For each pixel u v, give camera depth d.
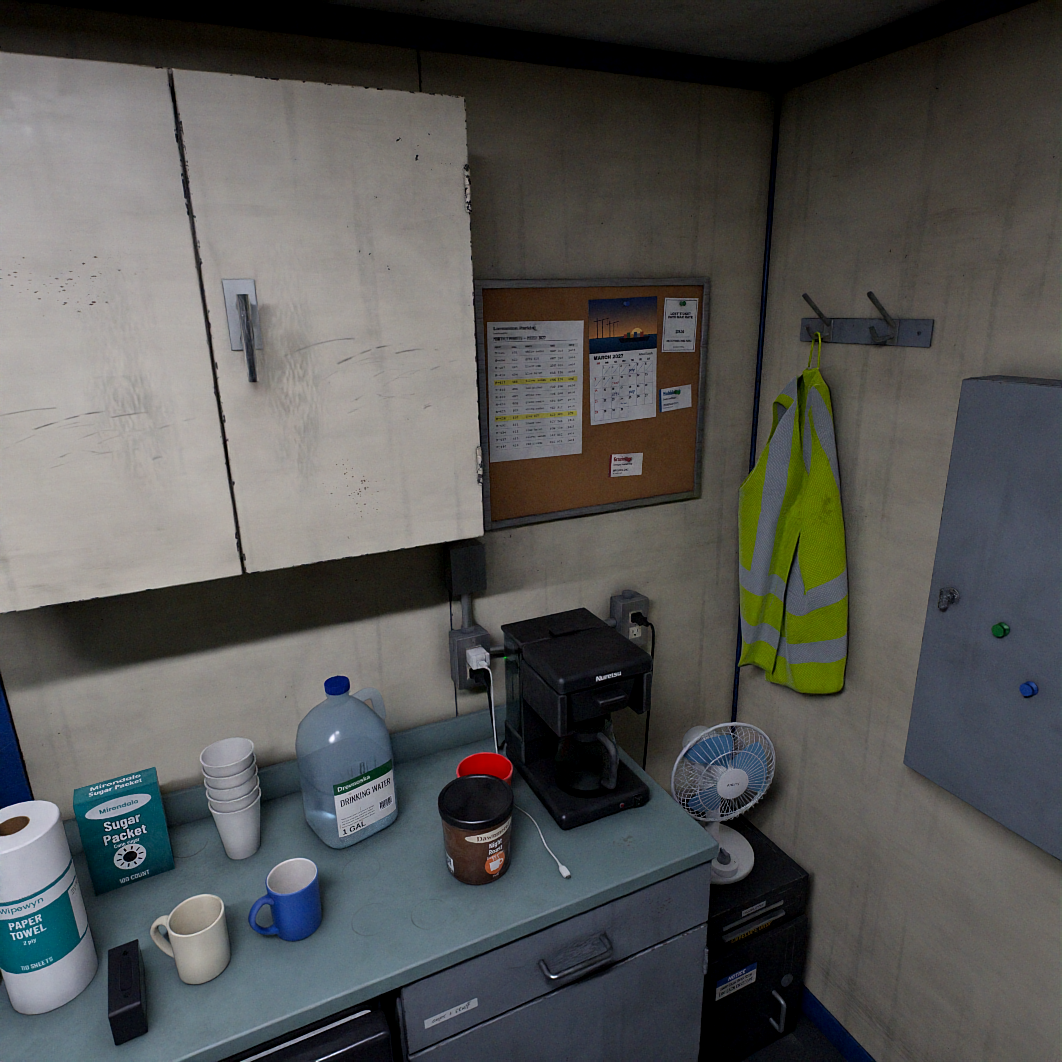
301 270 0.983
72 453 0.925
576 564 1.675
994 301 1.229
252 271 0.958
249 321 0.934
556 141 1.397
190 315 0.941
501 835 1.233
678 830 1.367
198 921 1.126
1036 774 1.191
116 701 1.322
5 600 0.936
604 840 1.346
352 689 1.517
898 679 1.518
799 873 1.759
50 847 1.003
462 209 1.053
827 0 1.209
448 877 1.268
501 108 1.337
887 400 1.445
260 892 1.245
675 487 1.719
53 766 1.305
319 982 1.077
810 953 1.893
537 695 1.370
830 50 1.439
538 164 1.394
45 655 1.253
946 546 1.277
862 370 1.487
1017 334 1.204
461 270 1.075
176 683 1.360
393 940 1.145
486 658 1.521
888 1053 1.697
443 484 1.152
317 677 1.476
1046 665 1.151
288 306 0.988
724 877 1.729
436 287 1.066
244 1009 1.038
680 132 1.502
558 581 1.666
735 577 1.900
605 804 1.389
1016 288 1.194
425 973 1.114
